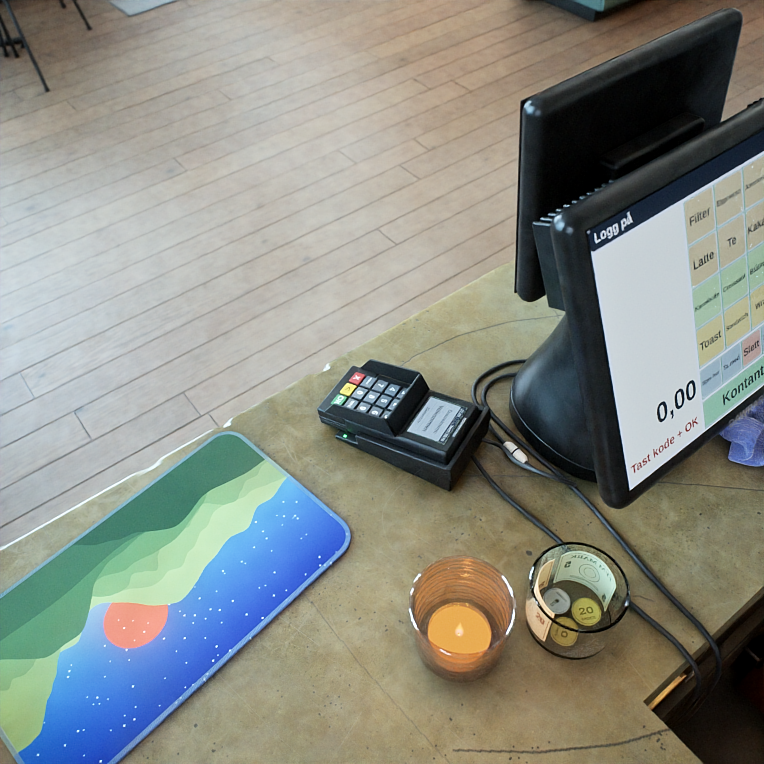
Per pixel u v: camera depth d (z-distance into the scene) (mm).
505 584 744
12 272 2665
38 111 3418
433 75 3503
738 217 621
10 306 2544
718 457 834
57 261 2696
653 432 637
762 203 634
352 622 724
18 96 3520
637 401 613
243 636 715
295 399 913
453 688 679
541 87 3390
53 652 712
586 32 3736
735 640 1245
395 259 2632
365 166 3023
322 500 816
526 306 1006
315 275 2592
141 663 701
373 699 676
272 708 674
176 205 2896
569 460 809
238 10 4065
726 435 834
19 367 2353
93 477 2066
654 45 623
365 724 662
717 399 676
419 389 842
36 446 2144
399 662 697
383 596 740
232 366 2321
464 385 918
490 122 3210
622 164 627
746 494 801
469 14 3924
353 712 669
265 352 2356
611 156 634
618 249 552
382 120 3254
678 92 660
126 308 2516
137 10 4096
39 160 3144
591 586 726
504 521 791
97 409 2227
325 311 2470
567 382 788
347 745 651
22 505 2013
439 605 732
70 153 3171
